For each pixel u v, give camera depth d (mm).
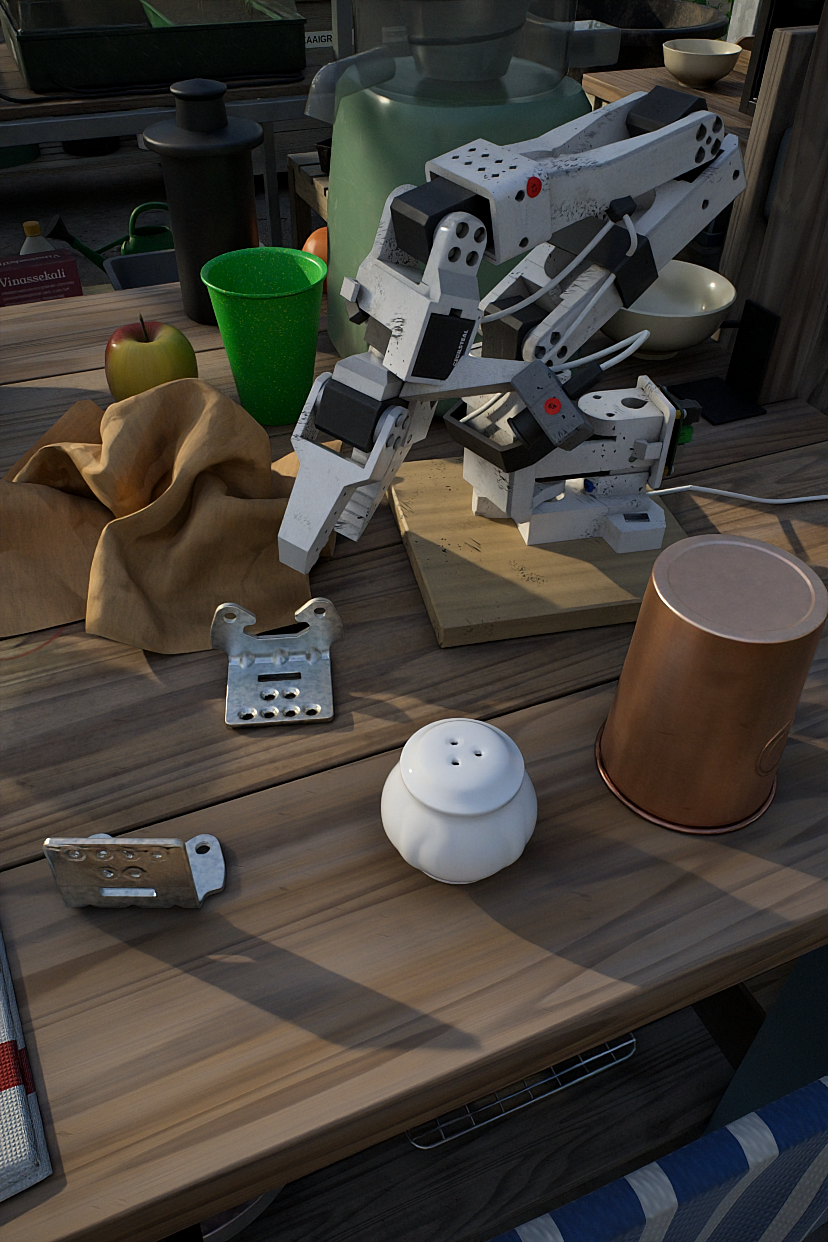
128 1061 343
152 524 502
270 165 2431
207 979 367
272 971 370
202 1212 330
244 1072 341
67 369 749
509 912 391
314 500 437
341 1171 909
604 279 450
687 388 731
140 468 521
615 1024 376
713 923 388
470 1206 888
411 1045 349
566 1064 988
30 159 3436
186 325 813
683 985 379
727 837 420
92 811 427
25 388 725
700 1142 394
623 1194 377
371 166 606
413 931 384
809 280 657
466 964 373
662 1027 1019
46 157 3479
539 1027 354
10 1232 302
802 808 433
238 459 515
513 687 489
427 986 366
